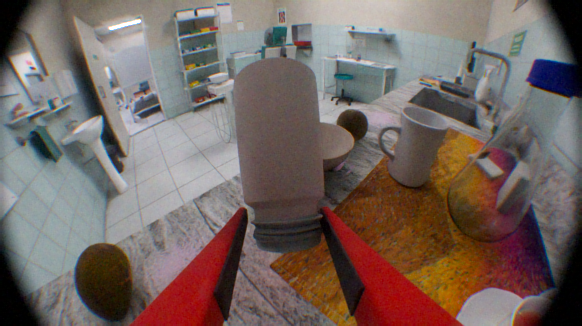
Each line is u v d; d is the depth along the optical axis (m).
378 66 2.277
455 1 1.299
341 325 0.136
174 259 0.201
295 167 0.088
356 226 0.241
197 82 3.104
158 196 1.511
